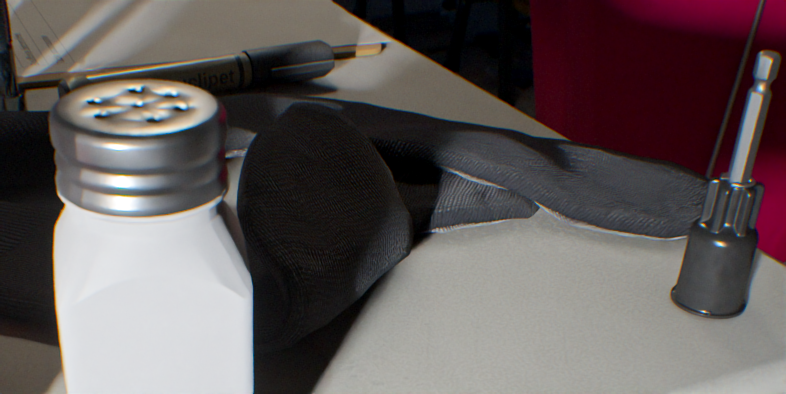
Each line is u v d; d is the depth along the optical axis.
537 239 0.421
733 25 1.427
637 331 0.367
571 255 0.411
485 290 0.386
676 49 1.442
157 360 0.262
